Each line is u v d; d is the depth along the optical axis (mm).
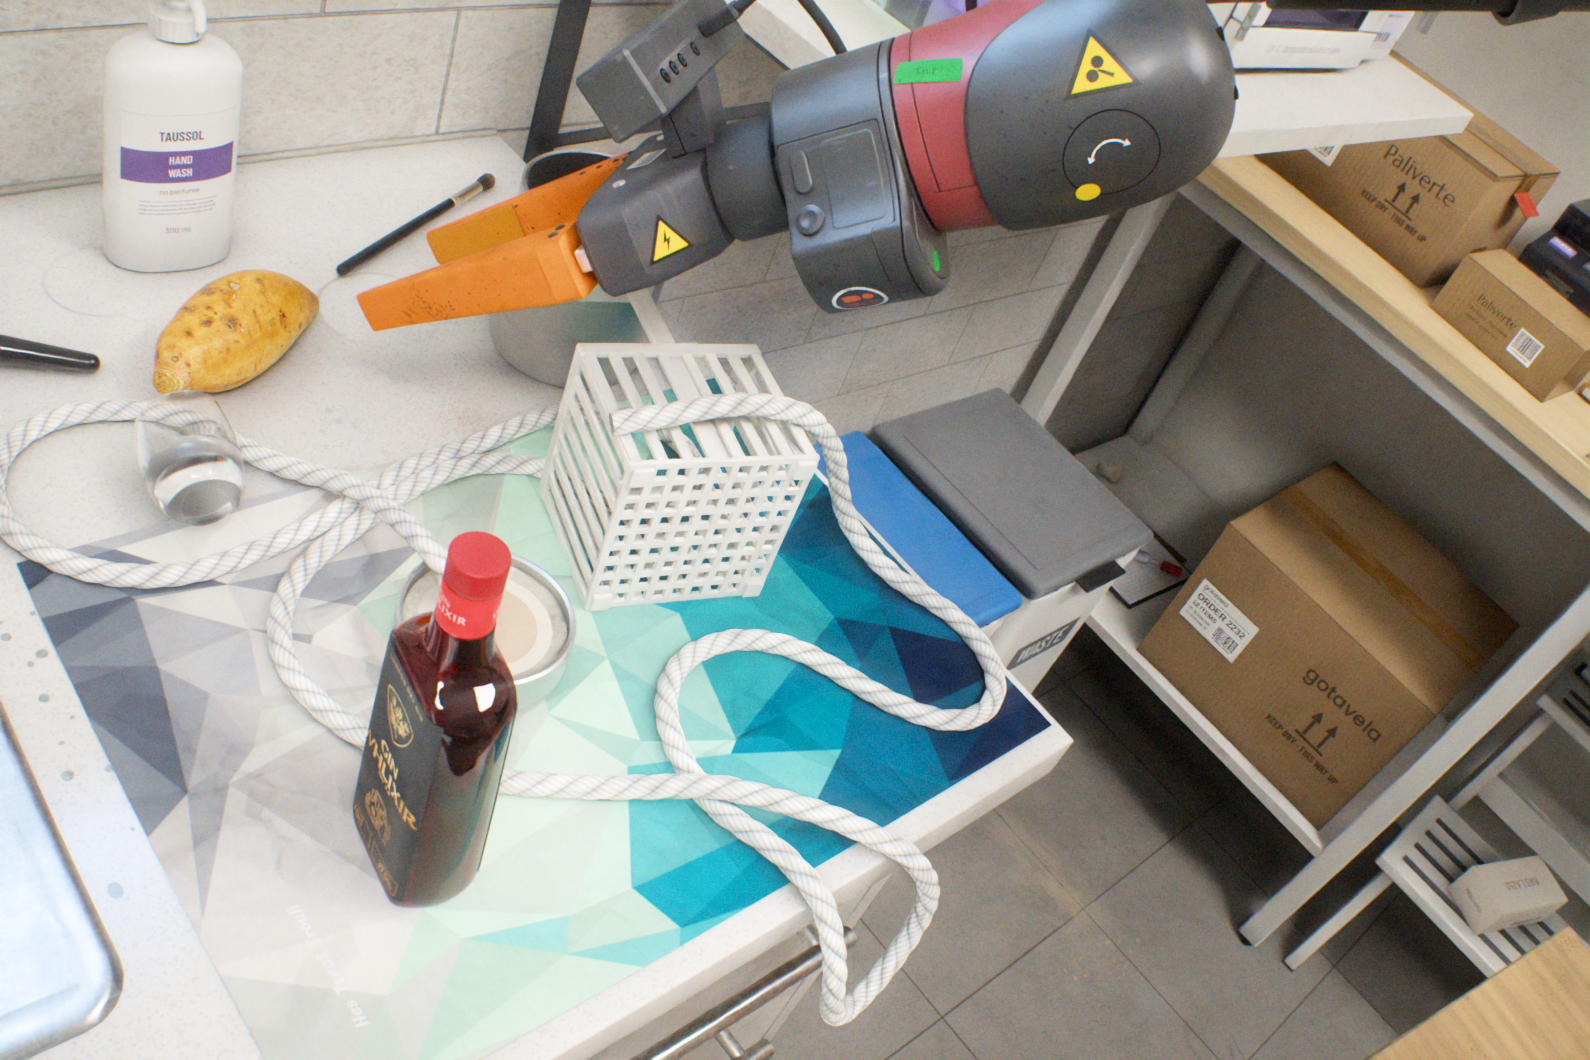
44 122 702
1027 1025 1609
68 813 475
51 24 666
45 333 647
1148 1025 1667
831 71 512
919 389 1677
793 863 558
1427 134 1139
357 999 466
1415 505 1952
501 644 584
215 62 645
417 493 649
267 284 659
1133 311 1956
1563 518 1787
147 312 684
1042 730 688
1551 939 827
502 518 666
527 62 910
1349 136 1016
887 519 1426
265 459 626
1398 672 1573
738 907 551
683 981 519
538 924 514
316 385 689
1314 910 1910
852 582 720
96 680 519
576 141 928
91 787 486
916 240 502
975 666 705
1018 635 1508
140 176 662
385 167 858
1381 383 1941
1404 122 1077
